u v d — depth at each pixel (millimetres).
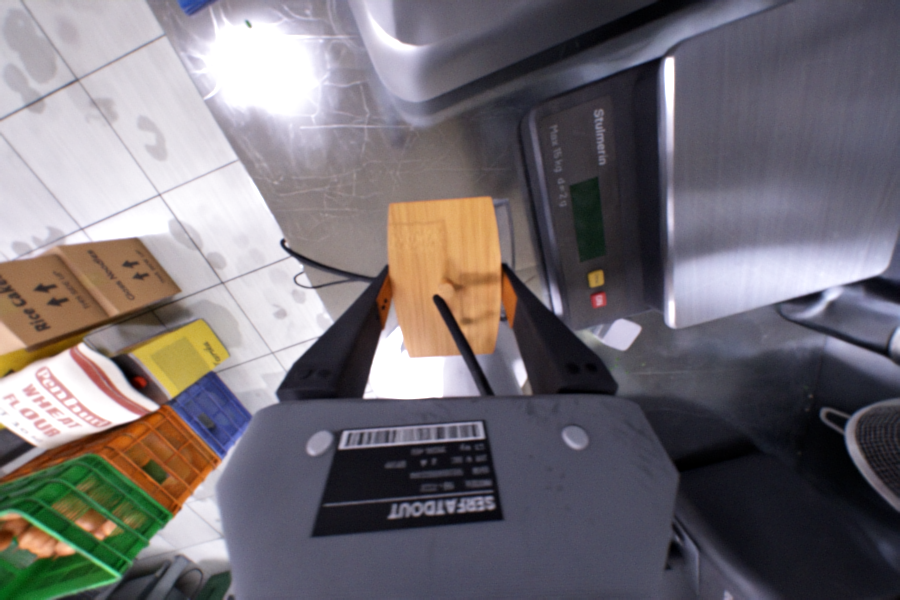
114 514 929
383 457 60
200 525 1871
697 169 226
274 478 57
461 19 196
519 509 52
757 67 201
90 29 897
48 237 1139
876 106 212
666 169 228
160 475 1135
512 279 149
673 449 489
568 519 51
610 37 270
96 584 905
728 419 465
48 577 1023
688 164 224
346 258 346
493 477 57
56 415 923
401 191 318
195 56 268
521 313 125
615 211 288
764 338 405
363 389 109
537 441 63
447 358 295
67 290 914
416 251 152
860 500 435
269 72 274
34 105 970
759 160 224
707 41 194
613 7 224
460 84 258
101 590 1799
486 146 303
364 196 319
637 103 246
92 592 1798
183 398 1240
